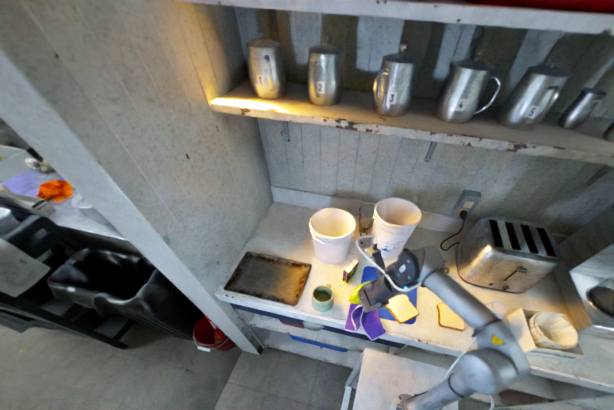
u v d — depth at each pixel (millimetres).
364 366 778
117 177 465
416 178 944
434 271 385
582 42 566
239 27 693
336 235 1022
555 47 582
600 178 791
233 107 640
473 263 863
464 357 339
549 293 920
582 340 807
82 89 385
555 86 506
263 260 976
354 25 633
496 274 843
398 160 902
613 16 380
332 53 568
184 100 573
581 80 617
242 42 720
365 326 809
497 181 879
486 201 953
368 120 605
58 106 361
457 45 620
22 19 309
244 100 663
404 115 632
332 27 647
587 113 574
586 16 386
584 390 930
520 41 587
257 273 935
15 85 336
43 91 342
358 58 687
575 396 959
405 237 888
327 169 1005
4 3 293
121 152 462
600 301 809
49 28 334
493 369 301
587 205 873
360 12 442
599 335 797
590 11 402
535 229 848
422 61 660
